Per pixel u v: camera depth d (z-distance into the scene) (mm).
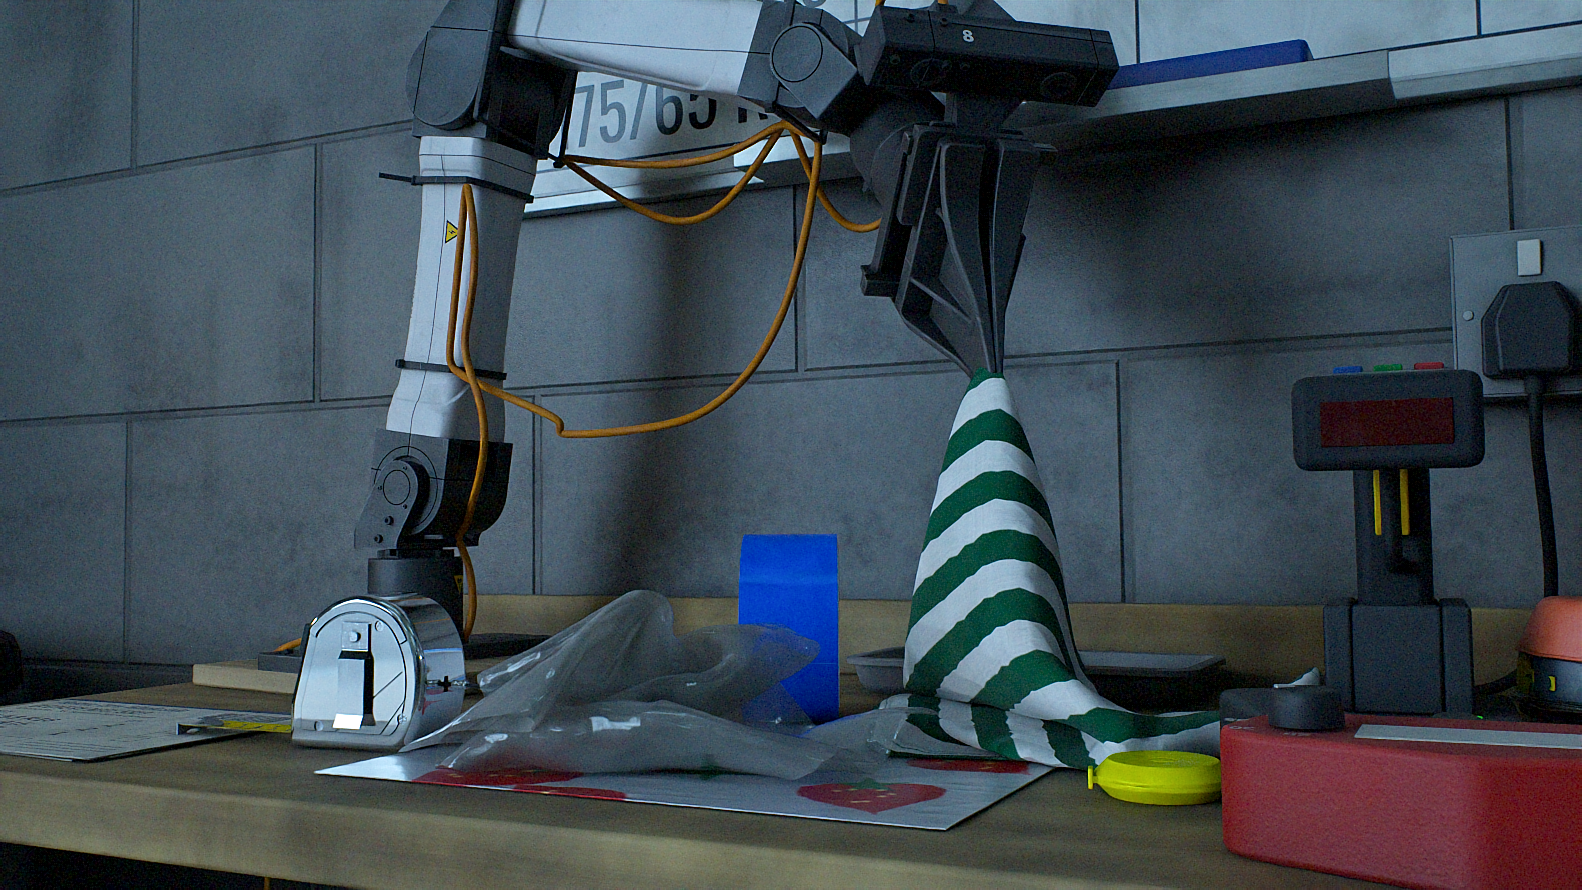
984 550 644
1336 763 409
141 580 1296
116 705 827
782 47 819
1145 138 893
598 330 1090
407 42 1187
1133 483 906
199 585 1263
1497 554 814
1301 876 410
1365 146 855
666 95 1059
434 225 950
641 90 1069
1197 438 890
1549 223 810
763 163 945
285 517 1222
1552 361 745
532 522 1109
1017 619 609
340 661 658
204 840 561
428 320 949
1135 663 865
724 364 1041
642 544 1064
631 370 1076
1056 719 607
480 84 909
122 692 915
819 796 532
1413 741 409
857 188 1000
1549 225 810
